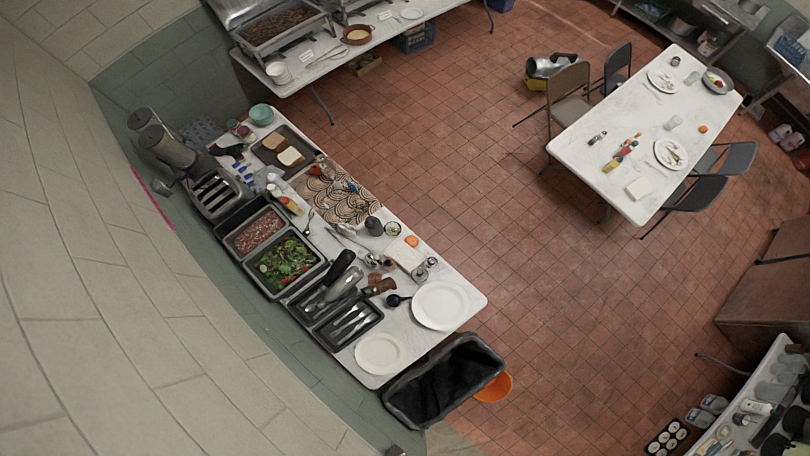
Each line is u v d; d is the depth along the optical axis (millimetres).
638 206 1751
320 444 831
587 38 3034
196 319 906
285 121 1929
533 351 2240
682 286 2330
